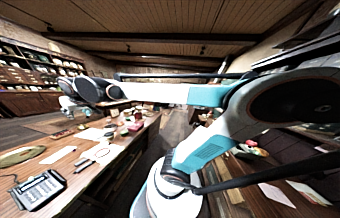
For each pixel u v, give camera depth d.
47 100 2.153
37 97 2.008
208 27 1.216
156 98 0.199
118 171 0.708
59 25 1.640
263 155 0.668
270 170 0.112
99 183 0.503
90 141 0.593
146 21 1.253
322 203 0.403
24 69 1.895
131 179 0.950
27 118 1.893
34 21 1.613
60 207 0.281
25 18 1.556
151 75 0.217
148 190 0.326
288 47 0.768
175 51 2.122
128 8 1.074
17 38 1.797
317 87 0.077
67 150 0.497
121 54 2.679
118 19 1.285
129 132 0.763
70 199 0.303
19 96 1.783
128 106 3.926
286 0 0.780
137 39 1.625
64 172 0.384
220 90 0.151
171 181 0.249
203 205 0.808
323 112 0.069
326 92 0.063
